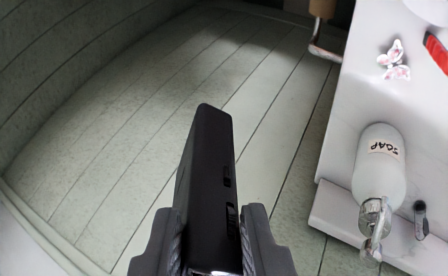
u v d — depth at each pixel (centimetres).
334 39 81.5
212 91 55.5
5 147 37.3
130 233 35.8
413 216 38.6
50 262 32.8
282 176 44.4
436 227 37.8
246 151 46.5
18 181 37.9
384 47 24.7
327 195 39.6
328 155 38.2
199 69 60.5
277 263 8.9
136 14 64.3
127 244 35.1
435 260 36.2
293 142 49.2
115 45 61.8
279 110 54.1
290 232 39.0
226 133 16.7
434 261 36.1
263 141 48.4
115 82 56.0
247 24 79.7
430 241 37.9
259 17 84.9
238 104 53.7
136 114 49.6
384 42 24.3
